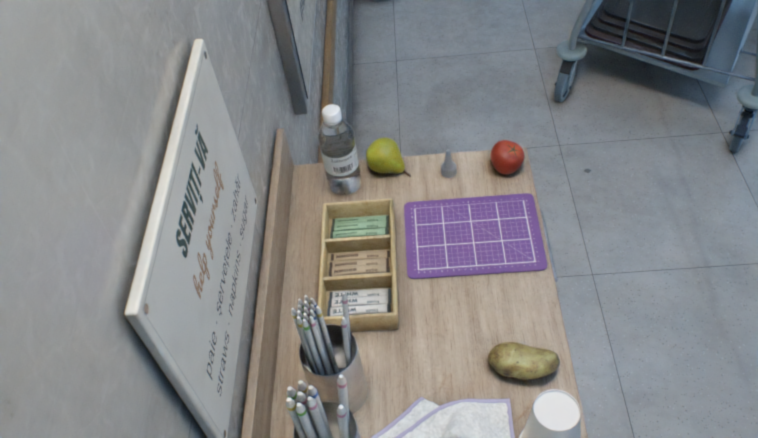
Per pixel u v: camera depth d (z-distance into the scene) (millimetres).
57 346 517
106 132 624
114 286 618
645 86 2848
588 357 2106
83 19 596
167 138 775
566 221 2444
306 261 1270
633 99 2806
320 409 882
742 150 2578
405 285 1216
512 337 1132
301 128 1673
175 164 742
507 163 1320
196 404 753
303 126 1704
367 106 2930
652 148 2626
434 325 1160
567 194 2522
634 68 2925
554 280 1195
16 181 480
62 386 520
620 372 2066
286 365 1138
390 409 1073
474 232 1272
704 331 2125
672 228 2382
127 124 671
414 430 1038
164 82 778
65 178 547
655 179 2528
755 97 2440
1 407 446
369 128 2842
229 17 1079
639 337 2133
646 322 2163
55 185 531
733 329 2120
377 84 3015
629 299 2221
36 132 510
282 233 1266
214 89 905
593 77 2913
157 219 686
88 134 590
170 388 731
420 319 1170
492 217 1291
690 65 2497
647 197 2478
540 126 2757
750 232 2341
